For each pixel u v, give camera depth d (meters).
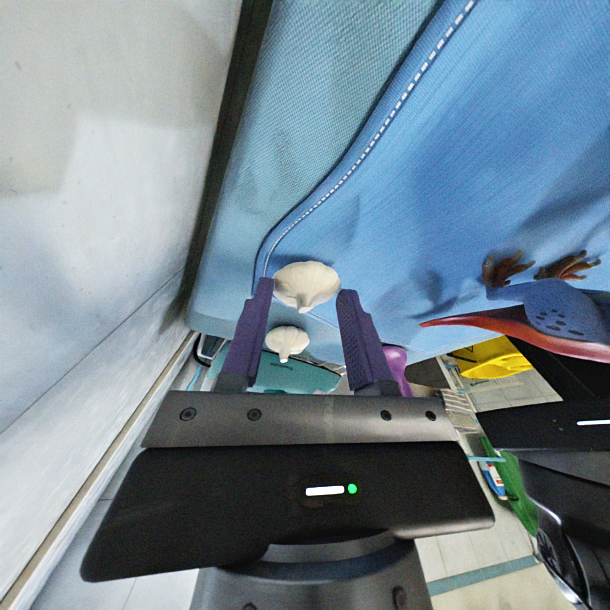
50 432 0.139
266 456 0.063
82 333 0.112
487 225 0.147
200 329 0.294
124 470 0.837
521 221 0.143
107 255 0.097
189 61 0.081
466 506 0.065
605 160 0.113
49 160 0.056
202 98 0.100
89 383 0.154
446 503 0.065
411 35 0.083
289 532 0.052
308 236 0.158
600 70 0.087
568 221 0.142
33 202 0.057
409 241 0.160
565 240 0.154
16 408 0.095
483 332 0.267
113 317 0.134
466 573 1.147
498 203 0.134
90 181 0.070
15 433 0.105
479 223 0.146
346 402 0.083
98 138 0.064
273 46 0.087
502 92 0.093
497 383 2.240
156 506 0.051
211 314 0.260
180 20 0.069
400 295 0.214
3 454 0.105
